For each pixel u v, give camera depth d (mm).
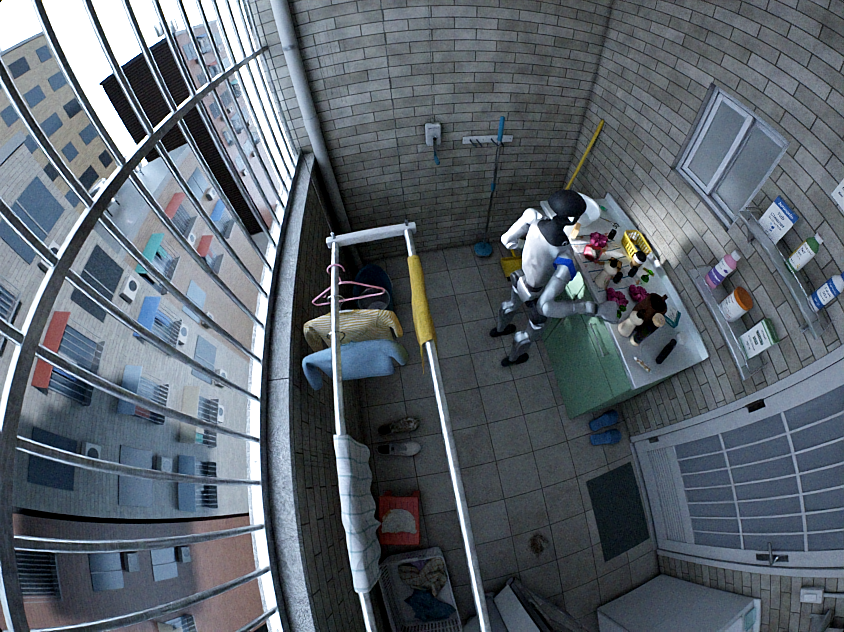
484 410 1839
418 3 904
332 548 840
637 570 1166
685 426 1139
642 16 716
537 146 1732
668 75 785
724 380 894
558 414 1786
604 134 1408
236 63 707
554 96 1403
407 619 1174
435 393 693
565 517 1445
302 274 1207
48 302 190
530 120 1554
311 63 1085
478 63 1218
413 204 2059
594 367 1347
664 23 632
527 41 1100
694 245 1001
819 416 388
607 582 1168
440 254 2501
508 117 1531
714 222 853
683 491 1099
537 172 1930
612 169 1450
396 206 2049
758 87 401
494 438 1743
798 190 413
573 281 1442
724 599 514
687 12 488
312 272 1355
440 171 1842
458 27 1032
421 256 2499
